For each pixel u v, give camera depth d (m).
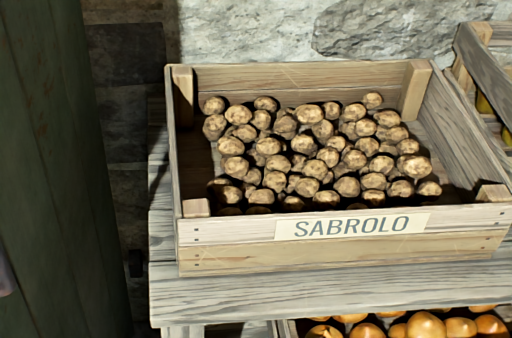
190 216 0.635
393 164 0.774
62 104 0.727
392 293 0.704
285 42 0.931
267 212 0.696
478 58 0.837
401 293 0.704
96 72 0.932
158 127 0.902
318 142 0.879
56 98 0.699
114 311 1.147
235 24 0.898
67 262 0.773
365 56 0.964
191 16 0.880
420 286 0.713
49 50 0.665
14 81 0.555
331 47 0.945
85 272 0.881
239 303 0.684
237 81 0.862
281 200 0.754
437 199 0.748
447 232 0.695
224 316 0.673
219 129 0.825
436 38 0.953
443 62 0.993
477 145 0.747
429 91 0.872
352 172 0.802
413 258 0.731
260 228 0.649
